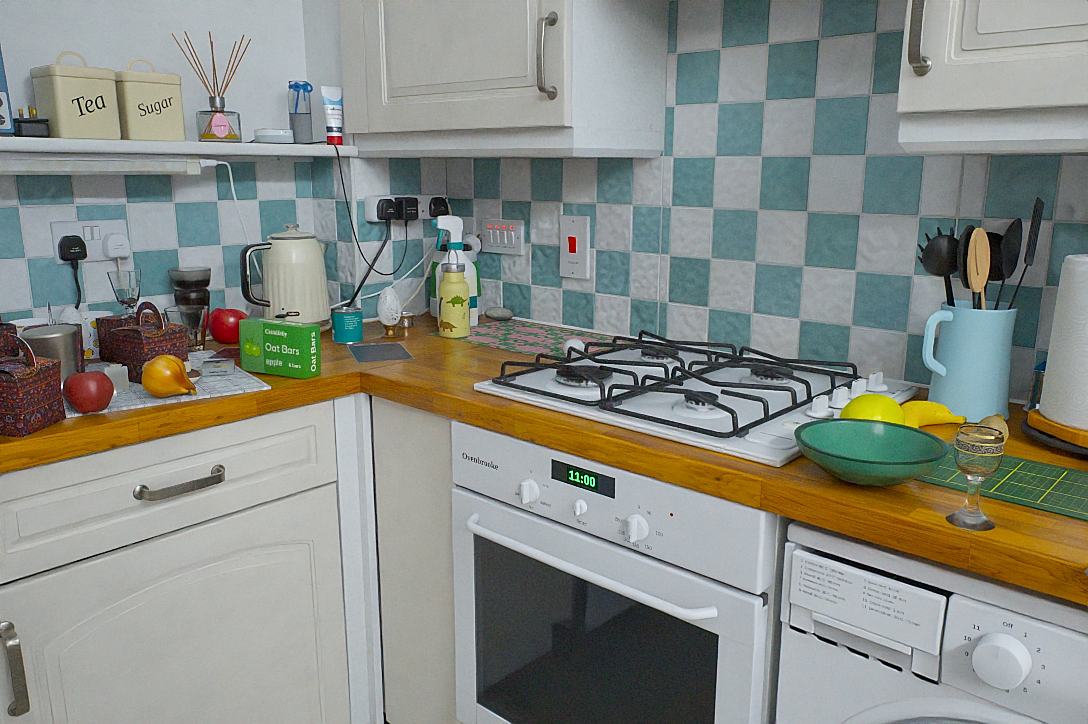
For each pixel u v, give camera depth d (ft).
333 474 5.368
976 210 4.658
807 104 5.191
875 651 3.392
